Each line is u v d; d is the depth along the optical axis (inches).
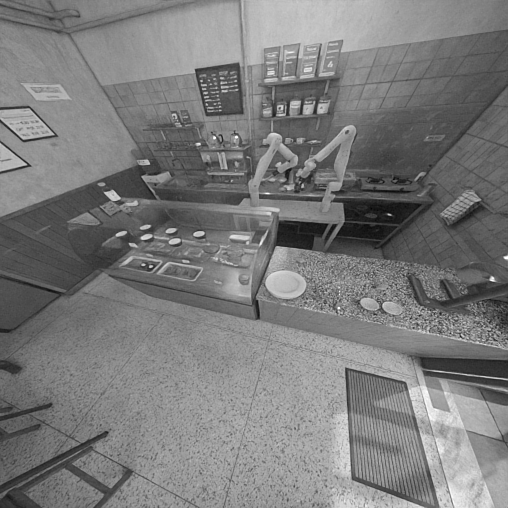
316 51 47.06
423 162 67.06
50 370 57.41
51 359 59.98
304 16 45.16
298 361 54.49
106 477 39.86
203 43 53.62
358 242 94.45
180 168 97.56
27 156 57.70
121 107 76.23
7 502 28.40
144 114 76.47
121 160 85.78
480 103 50.77
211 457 41.02
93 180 76.95
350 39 46.56
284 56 49.45
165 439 43.75
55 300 78.99
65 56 59.76
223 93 63.03
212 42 52.99
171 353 58.78
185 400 49.22
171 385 52.08
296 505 35.47
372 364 52.57
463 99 50.96
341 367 52.54
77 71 63.42
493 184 43.55
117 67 64.07
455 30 41.86
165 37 54.44
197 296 46.97
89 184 75.55
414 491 35.63
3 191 55.00
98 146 75.39
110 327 67.33
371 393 47.46
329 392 48.38
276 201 71.82
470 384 42.94
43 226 65.75
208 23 49.96
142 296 77.34
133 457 41.86
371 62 49.06
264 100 57.20
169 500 36.96
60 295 80.98
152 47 57.14
